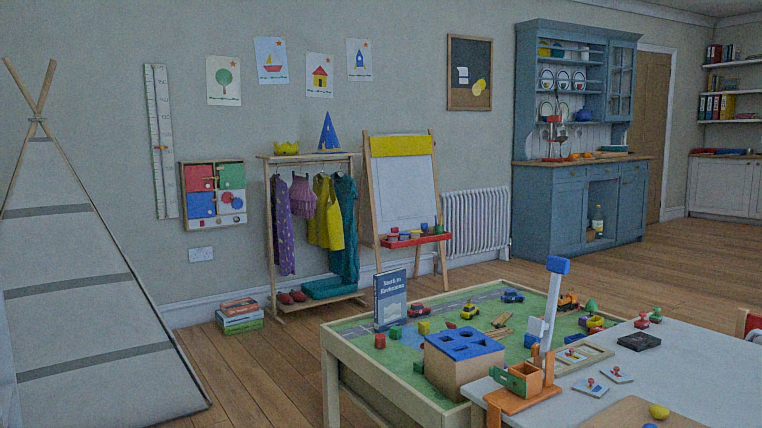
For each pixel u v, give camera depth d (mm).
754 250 4676
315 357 2647
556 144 4772
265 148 3241
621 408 1134
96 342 2021
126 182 2822
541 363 1263
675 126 5995
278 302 3199
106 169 2759
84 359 1987
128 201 2840
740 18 5919
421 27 3787
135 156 2830
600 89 4763
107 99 2718
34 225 2008
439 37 3893
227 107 3074
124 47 2730
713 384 1253
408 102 3812
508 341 1758
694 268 4134
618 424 1074
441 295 2211
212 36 2972
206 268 3133
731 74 6084
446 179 4123
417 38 3781
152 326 2123
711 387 1239
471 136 4212
